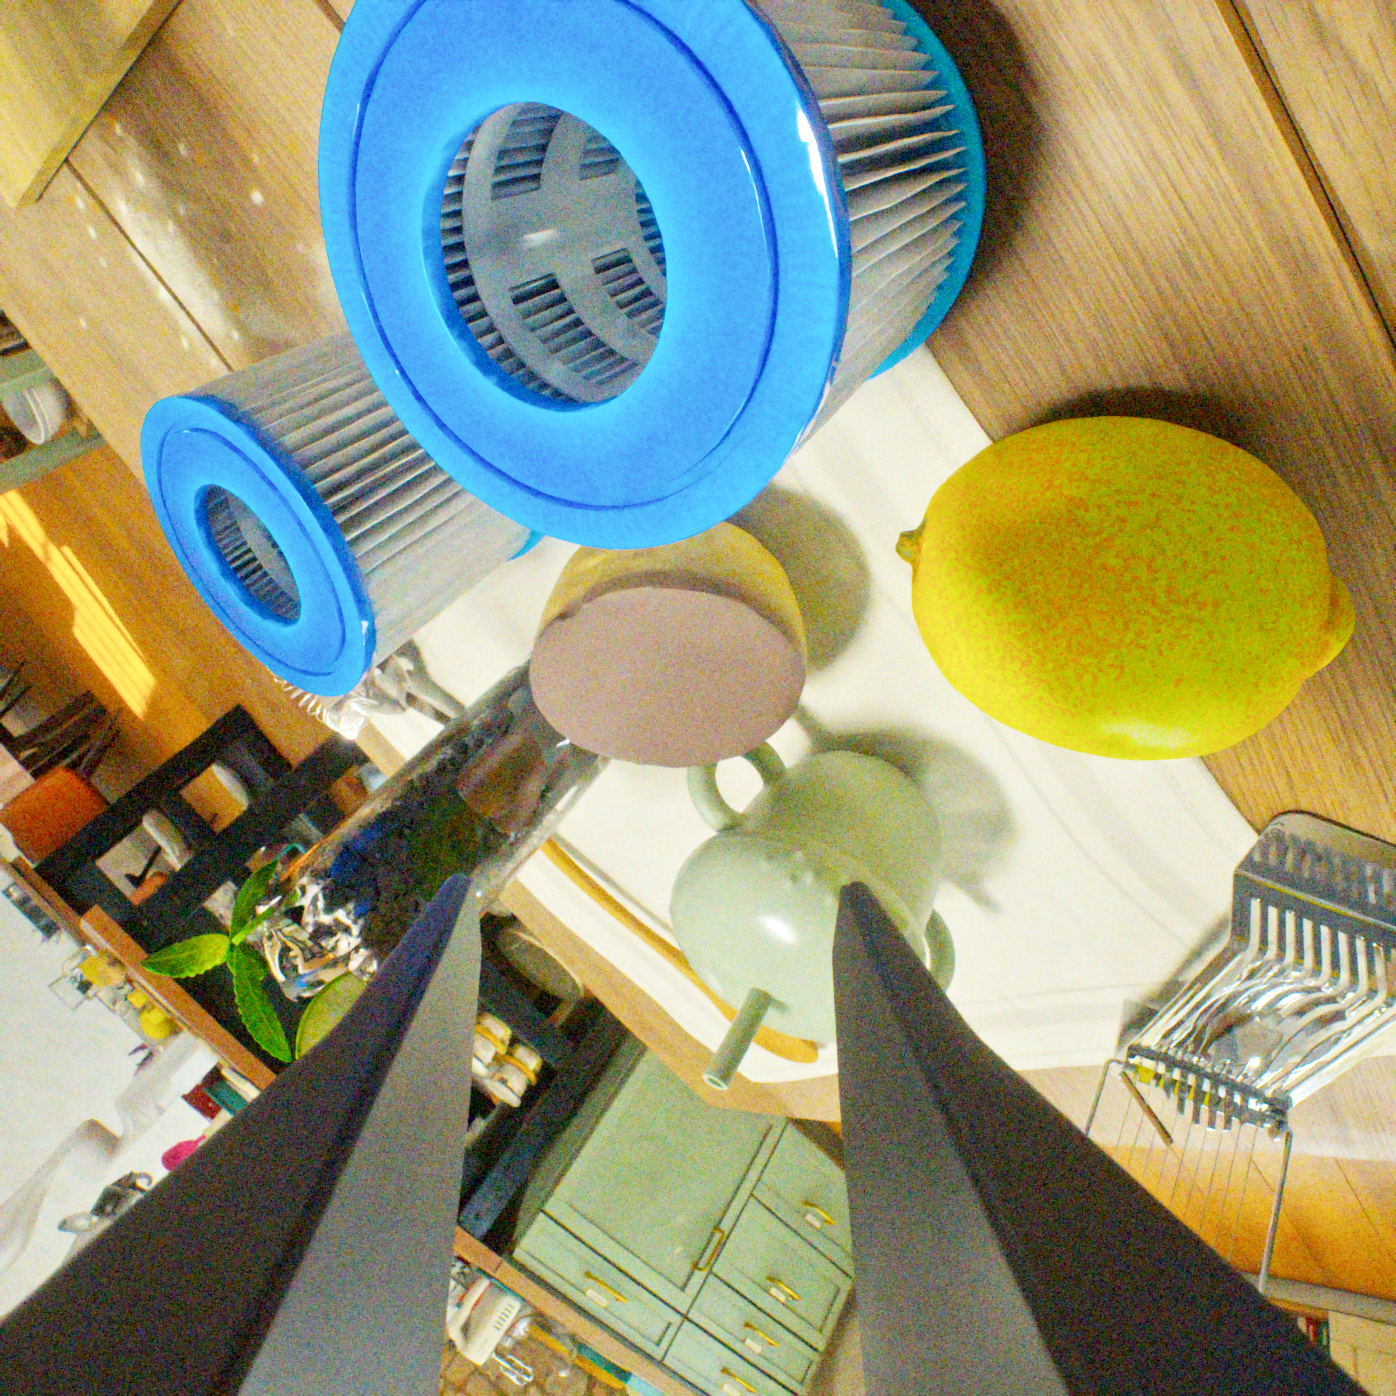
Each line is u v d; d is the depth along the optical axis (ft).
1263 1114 0.845
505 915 7.065
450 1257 0.263
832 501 0.792
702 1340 6.406
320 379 0.730
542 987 7.518
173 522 0.825
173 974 0.754
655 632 0.716
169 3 0.776
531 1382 10.379
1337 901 0.753
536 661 0.744
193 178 0.943
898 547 0.586
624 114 0.347
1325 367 0.514
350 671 0.802
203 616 8.480
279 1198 0.167
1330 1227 5.311
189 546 0.837
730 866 0.784
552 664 0.747
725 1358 6.482
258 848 5.475
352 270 0.481
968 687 0.575
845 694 0.933
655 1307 6.244
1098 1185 0.181
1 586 12.968
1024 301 0.597
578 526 0.517
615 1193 6.402
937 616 0.559
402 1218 0.218
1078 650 0.492
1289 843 0.744
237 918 0.825
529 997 7.752
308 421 0.712
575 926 1.686
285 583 0.899
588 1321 5.774
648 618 0.703
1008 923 1.030
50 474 8.610
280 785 5.706
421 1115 0.239
